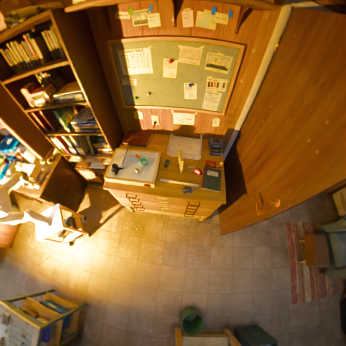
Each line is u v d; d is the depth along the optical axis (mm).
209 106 1055
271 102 733
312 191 477
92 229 1721
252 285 1379
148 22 567
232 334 1008
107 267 1490
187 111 1145
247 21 495
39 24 460
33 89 735
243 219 1145
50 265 1417
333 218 1750
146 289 1386
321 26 282
